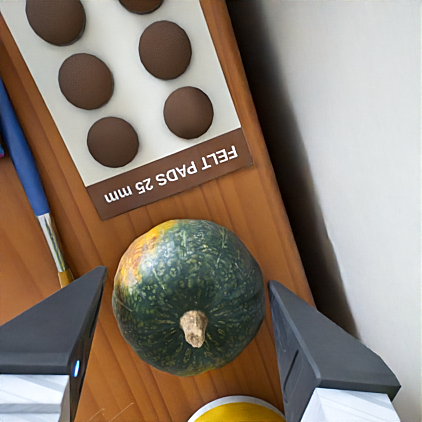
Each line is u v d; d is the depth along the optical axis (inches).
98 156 7.33
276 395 8.76
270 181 7.76
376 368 4.91
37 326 4.80
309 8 5.58
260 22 8.37
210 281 6.10
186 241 6.32
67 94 7.08
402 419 8.09
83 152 7.46
